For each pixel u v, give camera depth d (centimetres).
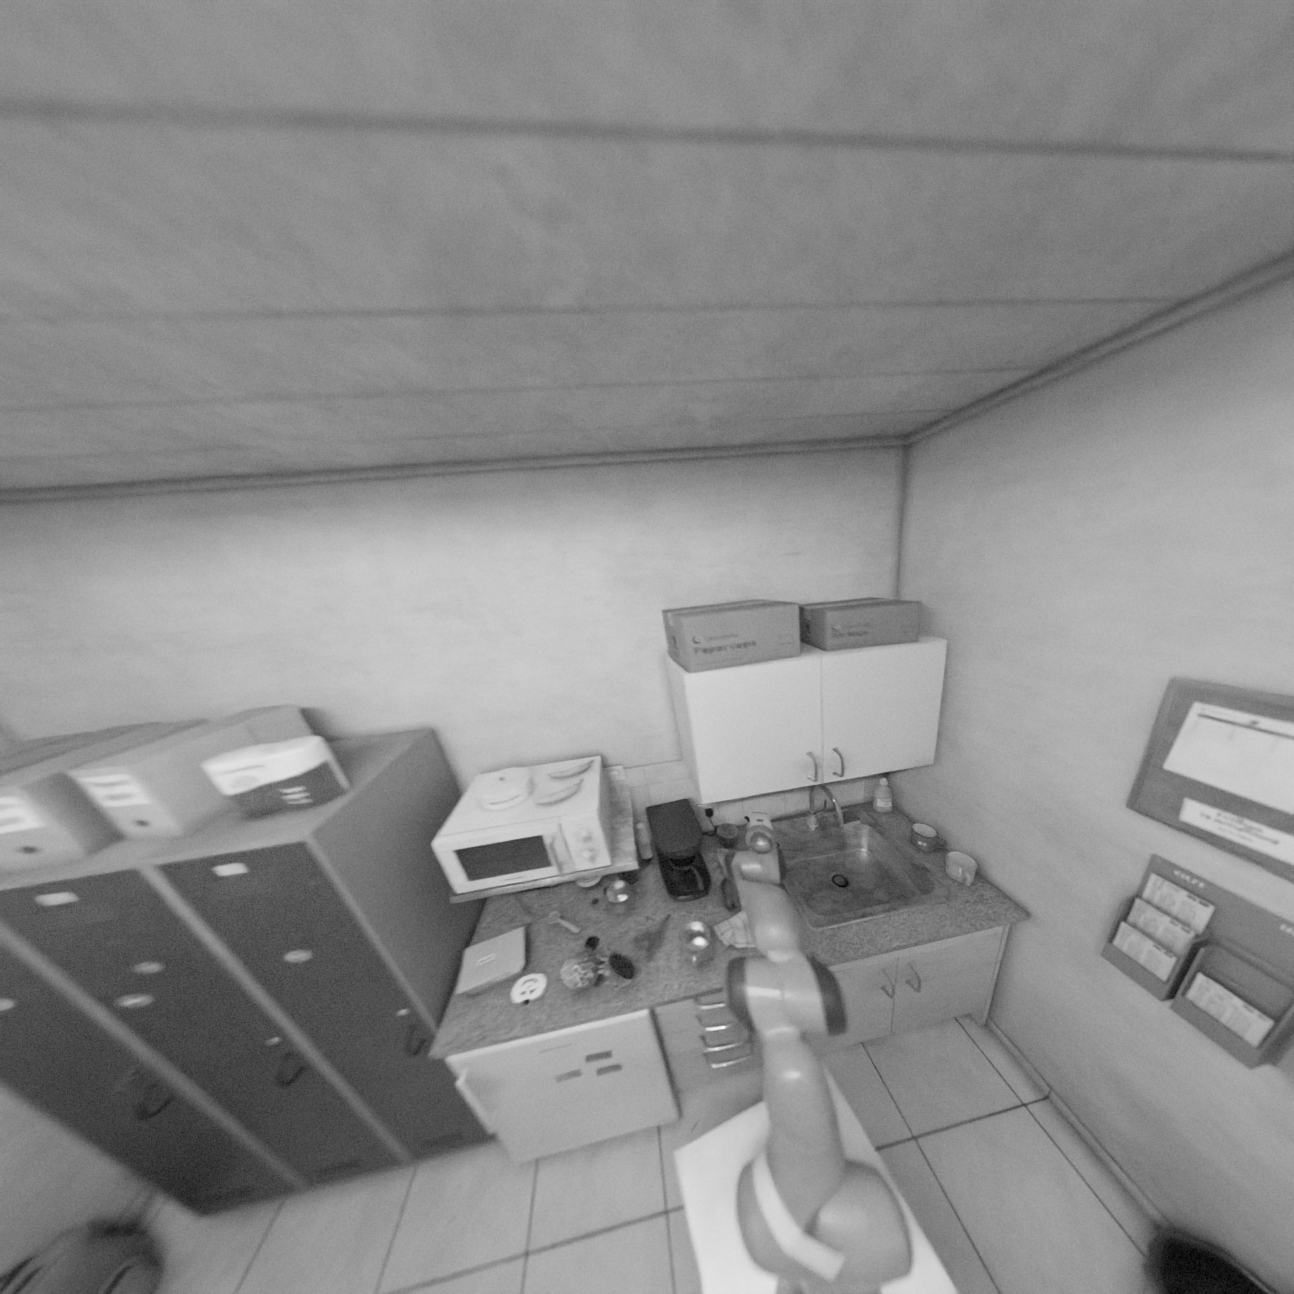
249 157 28.5
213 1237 107.0
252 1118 97.3
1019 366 76.4
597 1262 97.1
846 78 27.4
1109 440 73.5
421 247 37.3
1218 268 52.3
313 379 57.2
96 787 71.9
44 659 102.9
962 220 40.4
